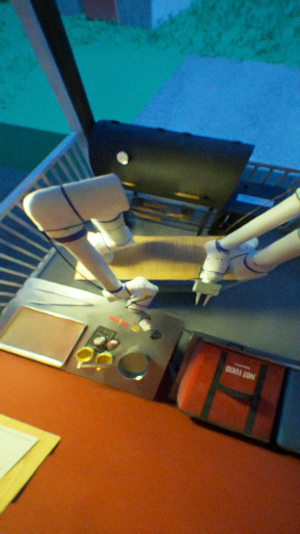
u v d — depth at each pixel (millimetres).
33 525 330
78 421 635
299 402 824
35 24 1052
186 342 1606
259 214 1456
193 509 446
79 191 428
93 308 1097
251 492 545
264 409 815
